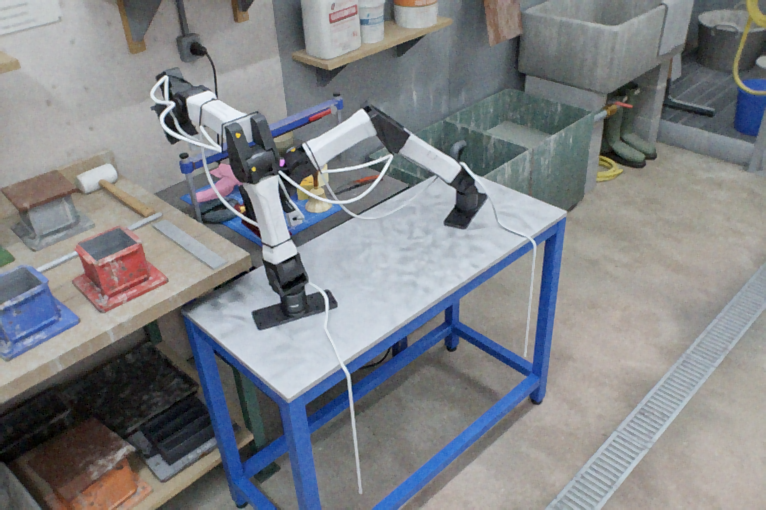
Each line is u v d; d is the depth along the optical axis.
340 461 2.241
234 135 1.435
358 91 2.799
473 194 1.937
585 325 2.728
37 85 1.913
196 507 2.125
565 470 2.168
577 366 2.543
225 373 2.607
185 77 2.227
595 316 2.770
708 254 3.079
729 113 4.019
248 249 1.932
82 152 2.075
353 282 1.750
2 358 1.447
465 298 2.908
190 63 2.222
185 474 1.983
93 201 2.000
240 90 2.397
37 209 1.779
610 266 3.042
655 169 3.750
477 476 2.166
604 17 3.864
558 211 1.982
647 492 2.088
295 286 1.609
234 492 2.063
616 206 3.455
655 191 3.557
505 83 3.524
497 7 3.083
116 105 2.097
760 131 3.541
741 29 4.703
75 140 2.047
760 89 3.793
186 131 1.682
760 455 2.178
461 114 3.292
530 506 2.068
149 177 2.269
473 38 3.202
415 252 1.847
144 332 2.488
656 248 3.138
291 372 1.492
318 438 2.325
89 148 2.086
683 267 3.009
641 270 3.007
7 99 1.871
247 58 2.369
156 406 2.204
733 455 2.183
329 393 2.494
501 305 2.857
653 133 3.917
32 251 1.793
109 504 1.864
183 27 2.139
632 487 2.105
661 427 2.285
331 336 1.583
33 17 1.838
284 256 1.573
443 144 3.276
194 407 2.167
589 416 2.344
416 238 1.903
